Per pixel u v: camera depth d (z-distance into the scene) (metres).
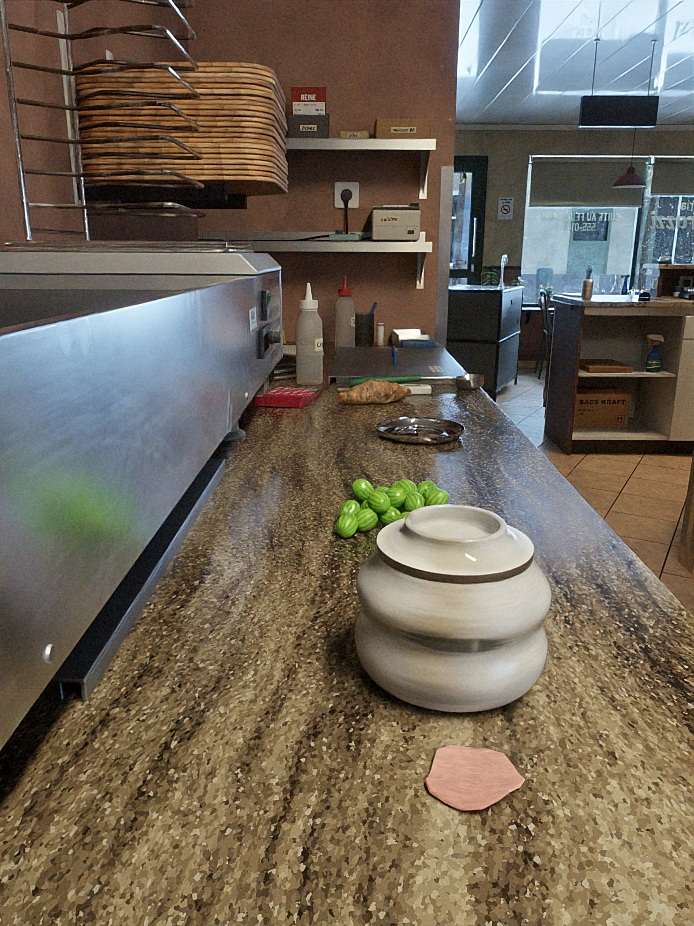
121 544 0.402
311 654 0.540
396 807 0.392
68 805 0.392
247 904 0.333
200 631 0.572
